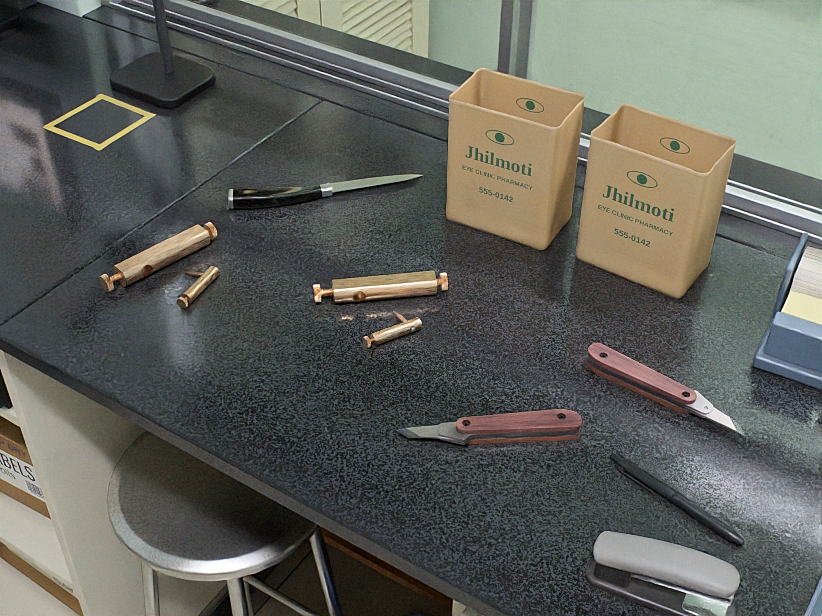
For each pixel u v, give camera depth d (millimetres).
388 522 959
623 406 1069
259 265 1241
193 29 1698
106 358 1122
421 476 1000
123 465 1463
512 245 1270
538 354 1126
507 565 924
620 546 882
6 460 1602
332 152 1424
